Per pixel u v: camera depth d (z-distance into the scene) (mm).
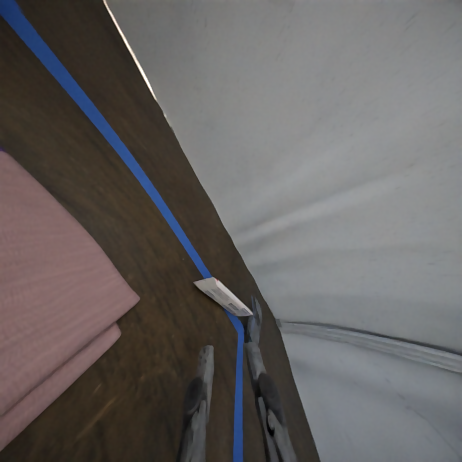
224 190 357
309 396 348
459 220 258
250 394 187
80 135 129
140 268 114
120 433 86
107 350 86
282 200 308
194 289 162
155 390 100
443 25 216
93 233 99
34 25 155
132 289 98
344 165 256
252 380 87
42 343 67
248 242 384
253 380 85
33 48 141
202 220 269
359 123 244
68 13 202
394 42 220
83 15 227
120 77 233
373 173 256
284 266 385
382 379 339
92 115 150
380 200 263
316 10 231
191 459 66
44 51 148
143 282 112
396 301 324
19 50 132
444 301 303
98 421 81
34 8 165
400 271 307
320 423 327
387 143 239
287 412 264
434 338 343
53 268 76
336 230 304
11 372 62
